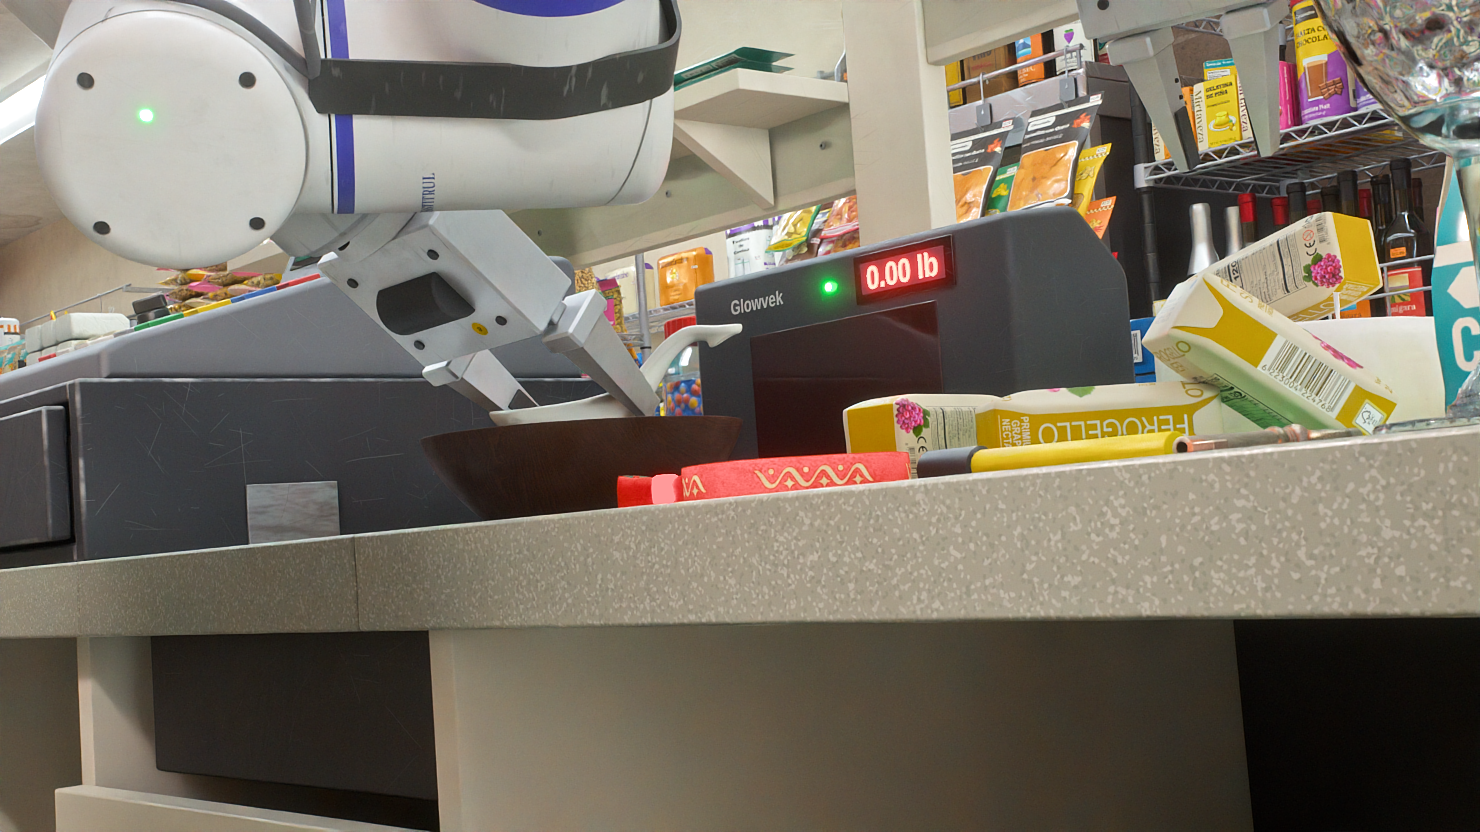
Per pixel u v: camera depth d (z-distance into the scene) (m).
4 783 1.438
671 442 0.958
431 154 0.759
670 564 0.601
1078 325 1.080
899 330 1.115
